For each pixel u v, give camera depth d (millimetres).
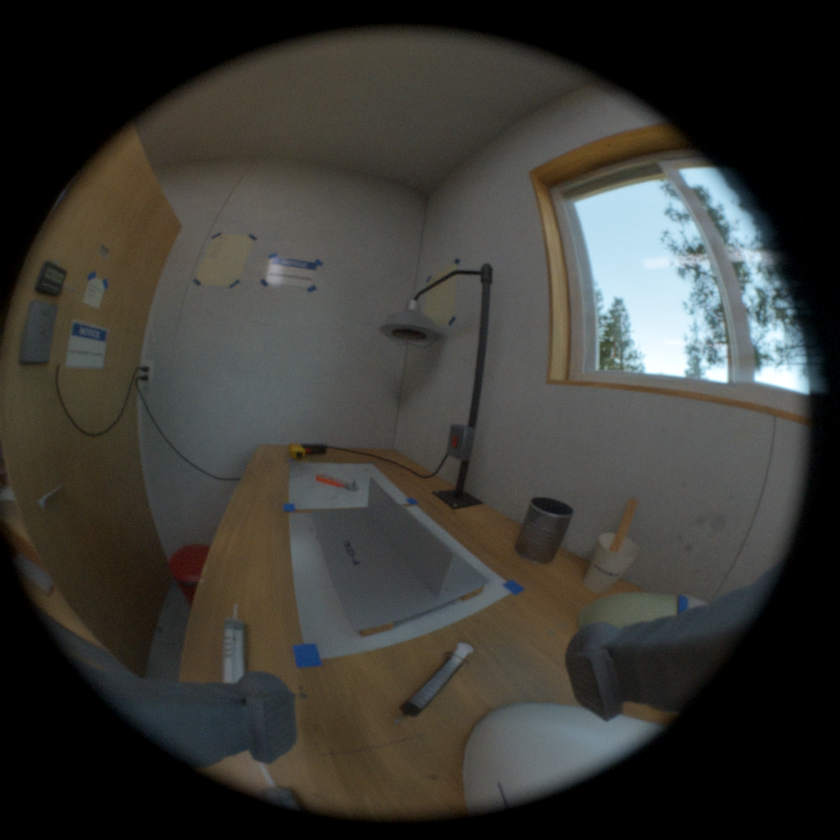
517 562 313
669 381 238
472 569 274
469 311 674
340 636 162
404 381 1066
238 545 263
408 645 162
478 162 531
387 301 989
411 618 200
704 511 117
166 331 590
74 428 207
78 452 222
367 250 895
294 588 218
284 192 643
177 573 475
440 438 787
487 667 128
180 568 499
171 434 673
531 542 316
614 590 193
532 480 454
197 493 751
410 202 915
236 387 783
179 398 673
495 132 364
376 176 795
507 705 73
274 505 409
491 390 590
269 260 727
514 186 420
